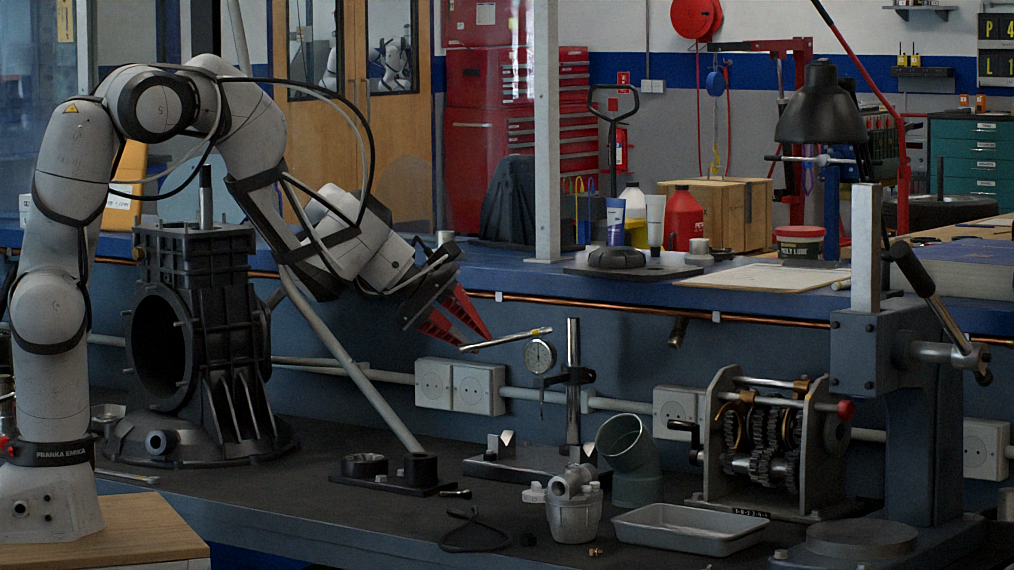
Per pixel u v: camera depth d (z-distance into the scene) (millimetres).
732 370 3360
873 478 3382
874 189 2831
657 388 3579
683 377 3588
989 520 3083
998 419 3236
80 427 3074
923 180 13321
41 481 3046
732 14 14244
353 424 4060
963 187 12691
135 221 3814
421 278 3335
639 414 3651
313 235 3227
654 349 3618
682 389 3550
